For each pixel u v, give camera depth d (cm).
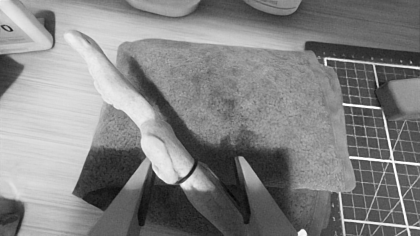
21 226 16.7
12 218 15.8
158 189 15.8
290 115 17.7
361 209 18.3
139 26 23.8
